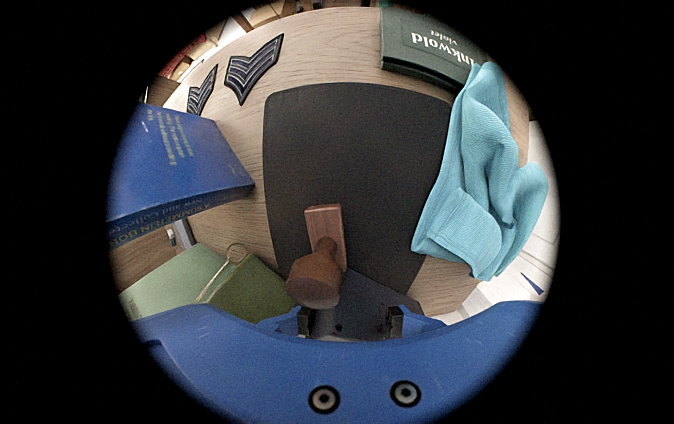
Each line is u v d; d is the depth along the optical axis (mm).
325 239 83
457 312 158
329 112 70
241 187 85
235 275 98
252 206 111
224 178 70
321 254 60
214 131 75
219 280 117
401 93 56
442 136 63
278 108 71
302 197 97
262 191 103
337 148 80
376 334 61
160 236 181
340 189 91
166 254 197
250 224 119
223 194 69
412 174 79
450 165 65
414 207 88
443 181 70
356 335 55
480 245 57
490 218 53
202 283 100
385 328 68
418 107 58
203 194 51
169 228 180
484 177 54
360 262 113
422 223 86
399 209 90
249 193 105
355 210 96
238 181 82
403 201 87
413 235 96
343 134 76
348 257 113
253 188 103
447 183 70
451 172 67
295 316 67
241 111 75
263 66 55
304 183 93
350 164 83
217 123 80
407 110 61
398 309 67
